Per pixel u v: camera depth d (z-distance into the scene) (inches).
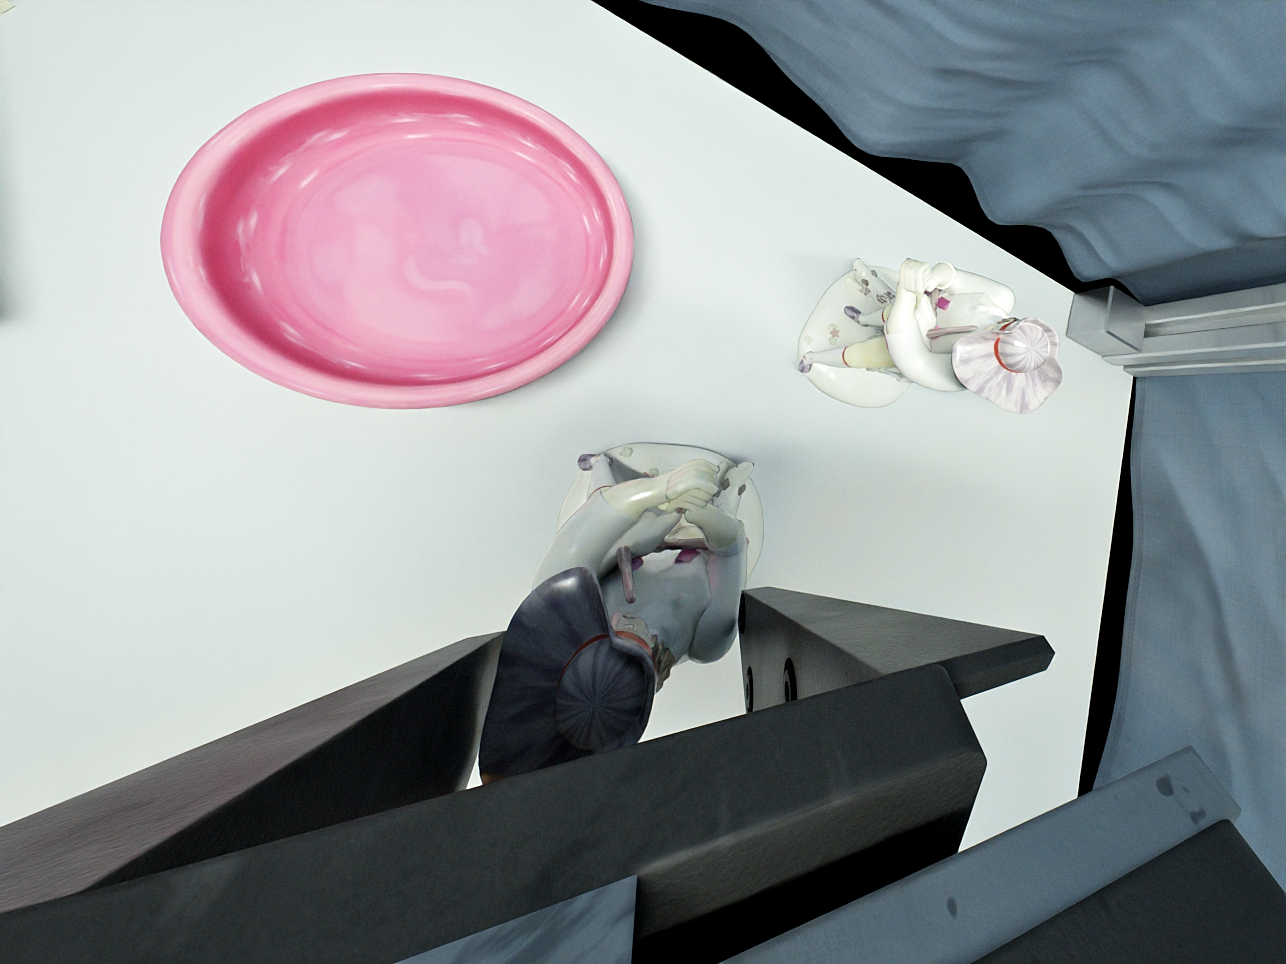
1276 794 9.84
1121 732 12.52
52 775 5.53
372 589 6.96
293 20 7.62
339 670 6.68
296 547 6.69
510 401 8.07
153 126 6.74
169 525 6.22
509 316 7.99
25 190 6.14
